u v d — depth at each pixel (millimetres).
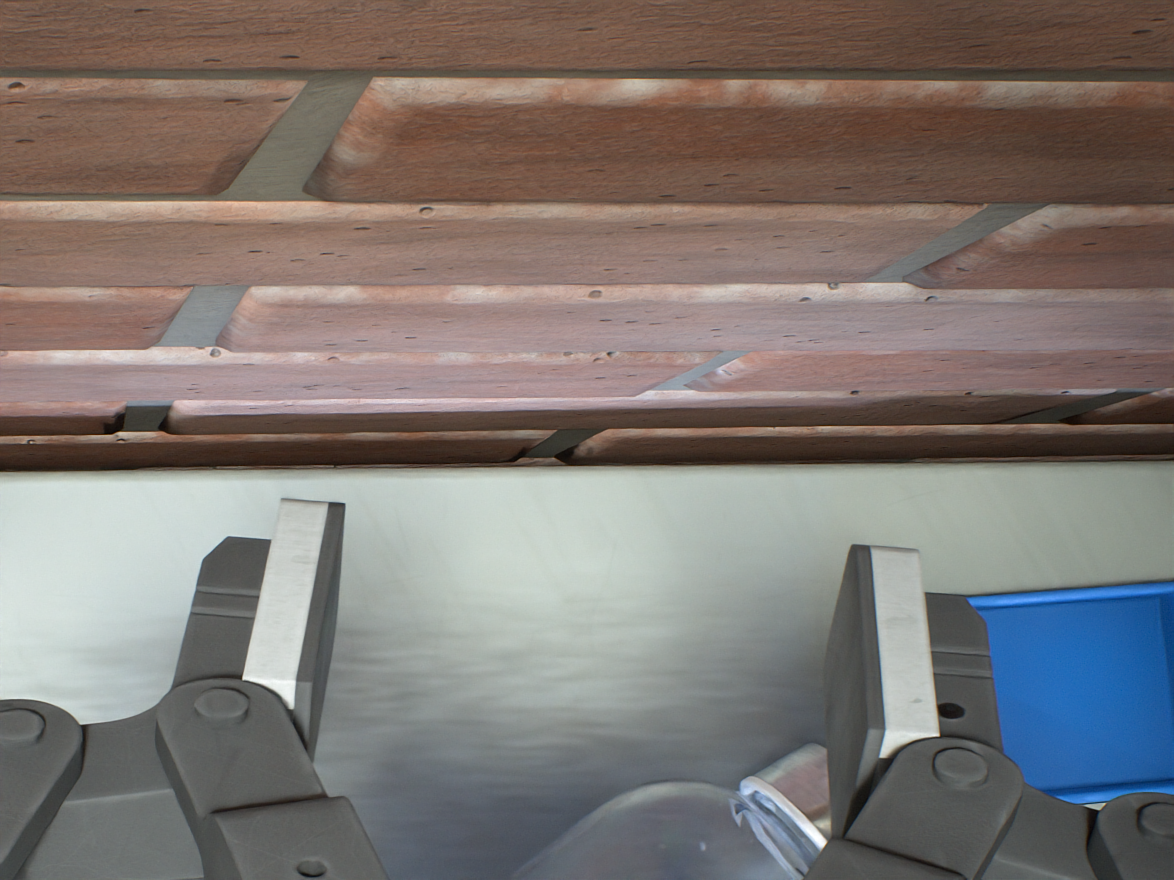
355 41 354
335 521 315
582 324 594
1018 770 284
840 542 760
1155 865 273
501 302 562
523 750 747
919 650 301
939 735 295
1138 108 401
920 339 628
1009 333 621
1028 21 352
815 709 757
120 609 736
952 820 277
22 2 332
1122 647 765
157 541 738
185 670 298
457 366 655
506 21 346
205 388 686
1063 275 544
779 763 715
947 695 301
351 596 743
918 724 291
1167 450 906
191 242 492
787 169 438
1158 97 398
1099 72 389
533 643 749
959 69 377
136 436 811
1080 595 736
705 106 393
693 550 755
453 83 384
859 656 302
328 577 306
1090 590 736
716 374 701
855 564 314
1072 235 501
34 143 413
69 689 734
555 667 749
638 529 753
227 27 345
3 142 412
